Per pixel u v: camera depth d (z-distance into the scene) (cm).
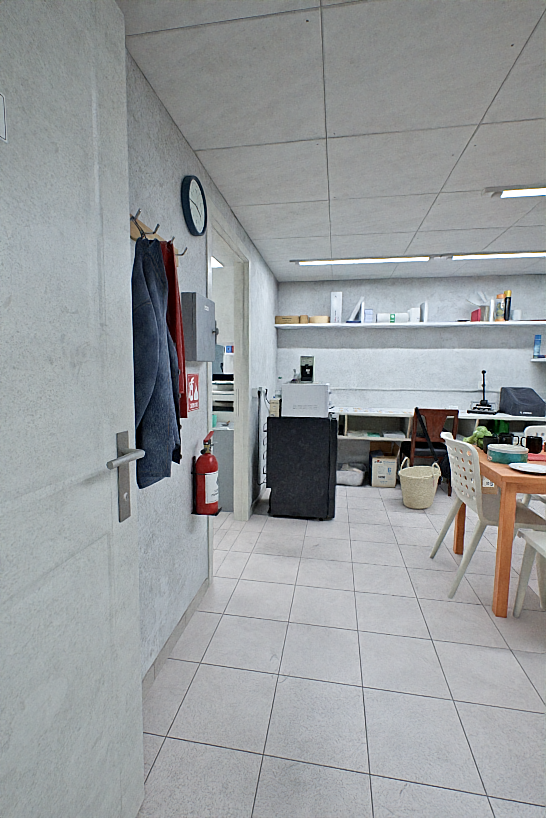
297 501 315.3
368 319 405.5
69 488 76.4
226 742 127.8
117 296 89.9
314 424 306.6
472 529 302.3
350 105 147.0
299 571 236.7
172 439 118.1
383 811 108.2
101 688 88.8
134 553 100.7
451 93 140.1
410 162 186.8
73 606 78.7
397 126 159.4
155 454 117.1
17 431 64.1
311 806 109.3
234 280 296.7
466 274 400.9
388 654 168.2
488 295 406.4
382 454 410.8
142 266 117.3
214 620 189.8
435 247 314.5
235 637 177.9
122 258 91.4
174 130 159.0
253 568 239.7
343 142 170.9
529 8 107.1
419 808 109.1
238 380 303.5
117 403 91.2
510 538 189.5
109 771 93.6
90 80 79.6
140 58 125.7
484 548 270.0
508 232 279.1
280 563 246.3
